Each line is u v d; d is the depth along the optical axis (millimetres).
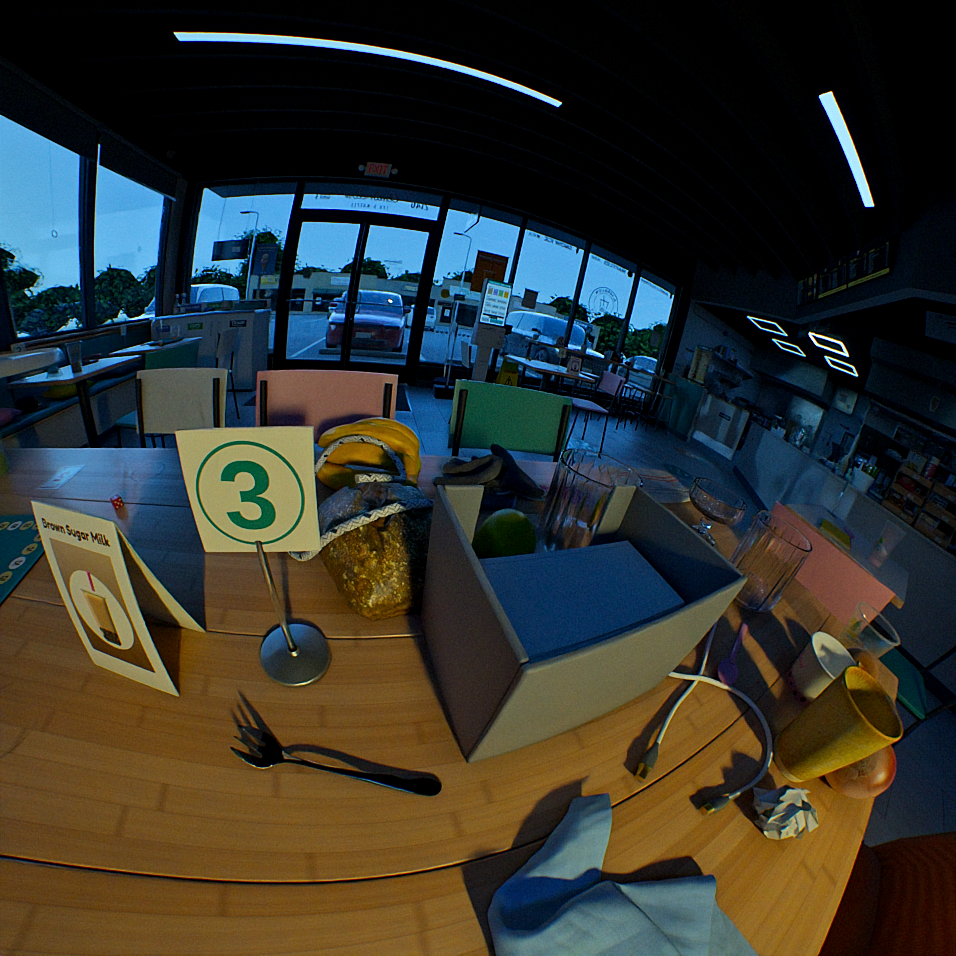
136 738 100
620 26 659
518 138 2204
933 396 1353
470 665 167
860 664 185
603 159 2189
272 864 79
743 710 223
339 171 2530
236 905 51
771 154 1054
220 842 76
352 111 1636
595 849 116
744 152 1324
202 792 97
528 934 62
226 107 1149
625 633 135
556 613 202
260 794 115
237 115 1391
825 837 83
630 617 207
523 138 2212
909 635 920
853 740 101
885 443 2408
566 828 129
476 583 157
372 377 851
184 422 718
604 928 65
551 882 97
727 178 1800
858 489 1527
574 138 2017
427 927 70
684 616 155
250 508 153
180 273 2409
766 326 3987
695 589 232
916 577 960
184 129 1224
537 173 3158
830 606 463
